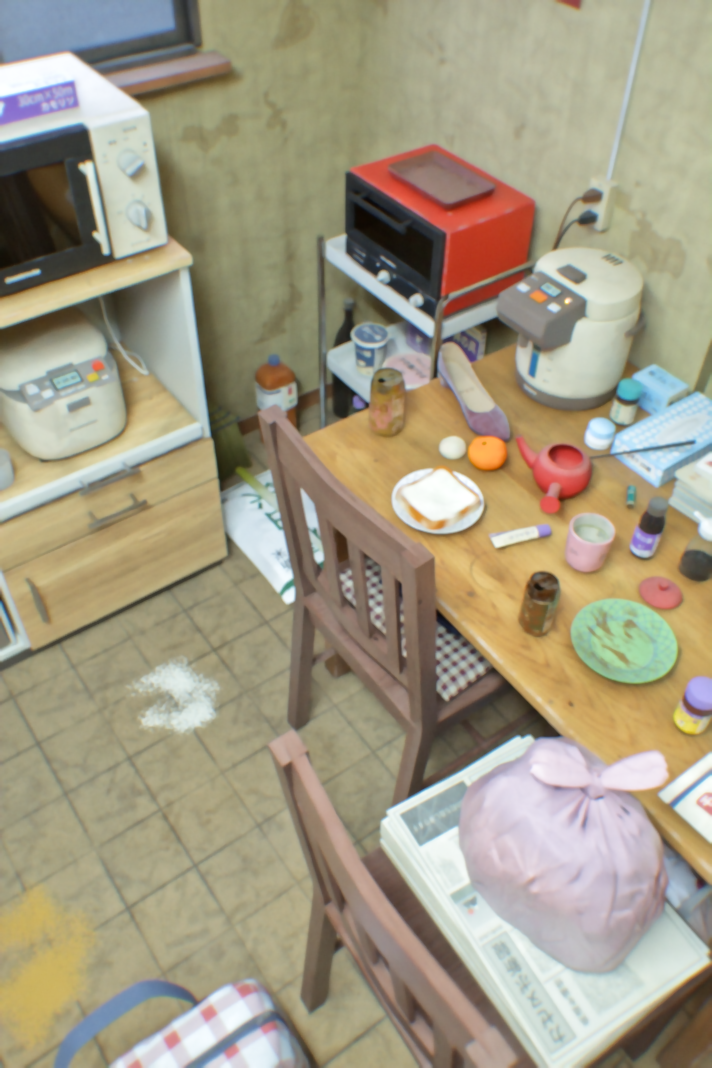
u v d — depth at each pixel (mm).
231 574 2432
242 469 2567
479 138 2048
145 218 1686
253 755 2060
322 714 2137
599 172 1813
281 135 2277
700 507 1582
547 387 1780
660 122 1652
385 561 1315
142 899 1833
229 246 2385
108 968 1742
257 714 2135
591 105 1761
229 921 1806
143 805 1973
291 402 2680
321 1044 1657
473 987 1299
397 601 1366
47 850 1901
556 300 1644
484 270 1942
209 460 2152
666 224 1734
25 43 1837
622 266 1704
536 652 1404
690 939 1266
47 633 2180
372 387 1683
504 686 1677
